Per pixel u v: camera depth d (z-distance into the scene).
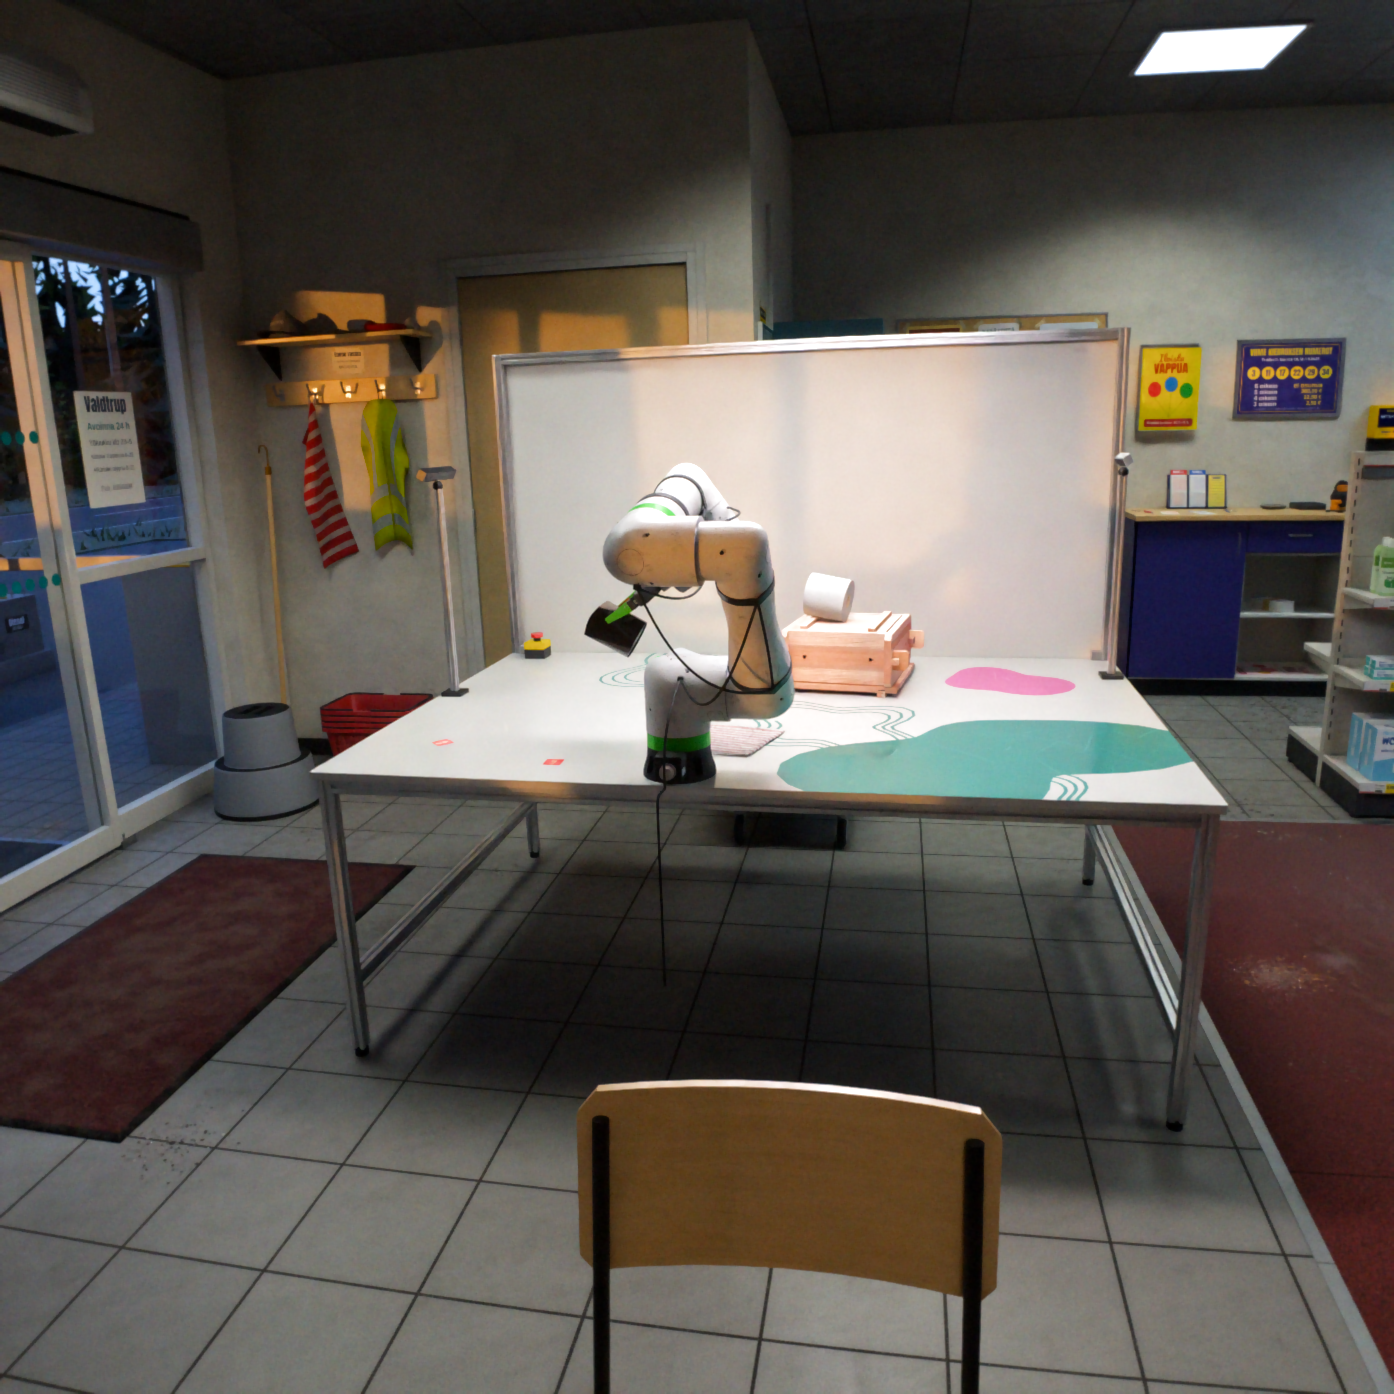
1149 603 5.461
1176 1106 2.155
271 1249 1.928
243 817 4.156
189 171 4.162
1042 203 5.461
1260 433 5.535
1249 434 5.547
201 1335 1.733
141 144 3.880
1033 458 3.114
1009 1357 1.650
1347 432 5.452
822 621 3.015
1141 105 5.124
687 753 2.204
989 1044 2.515
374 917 3.298
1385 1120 2.162
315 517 4.621
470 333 4.417
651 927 3.178
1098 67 4.550
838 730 2.553
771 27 4.026
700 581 1.888
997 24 4.032
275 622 4.713
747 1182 1.027
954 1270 0.988
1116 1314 1.720
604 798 2.253
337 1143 2.228
